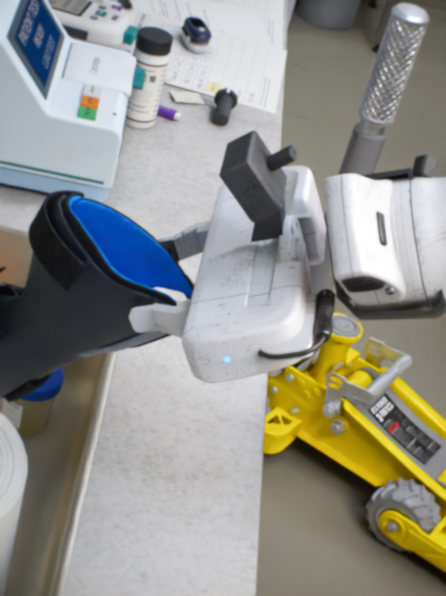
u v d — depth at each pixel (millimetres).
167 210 1408
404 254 757
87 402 1385
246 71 1753
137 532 1002
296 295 755
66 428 1354
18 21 1311
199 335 745
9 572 1178
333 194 728
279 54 1829
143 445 1086
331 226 726
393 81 2033
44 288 842
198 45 1752
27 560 1194
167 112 1579
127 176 1447
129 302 818
